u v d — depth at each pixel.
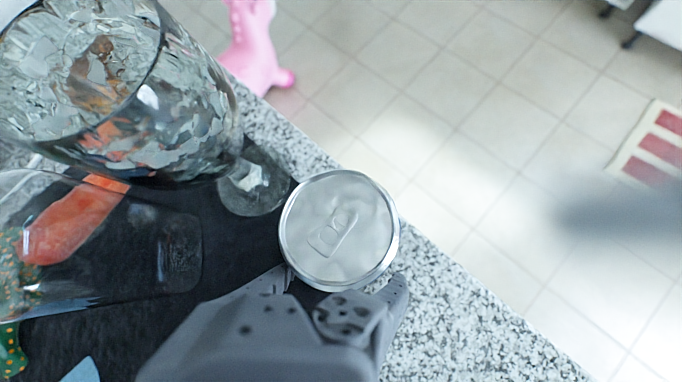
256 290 0.122
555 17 1.319
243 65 1.118
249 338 0.073
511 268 1.036
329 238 0.142
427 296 0.234
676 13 1.011
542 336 0.219
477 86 1.259
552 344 0.218
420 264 0.242
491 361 0.217
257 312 0.084
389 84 1.307
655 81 1.182
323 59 1.385
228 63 1.097
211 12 1.550
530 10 1.344
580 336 0.955
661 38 1.091
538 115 1.192
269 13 1.100
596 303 0.977
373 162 1.207
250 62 1.130
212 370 0.069
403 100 1.276
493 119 1.207
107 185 0.258
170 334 0.243
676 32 1.049
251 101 0.307
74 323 0.254
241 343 0.071
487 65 1.284
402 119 1.250
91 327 0.251
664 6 1.019
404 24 1.395
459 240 1.082
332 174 0.152
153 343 0.242
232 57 1.108
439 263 0.241
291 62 1.399
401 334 0.228
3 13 0.363
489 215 1.097
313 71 1.371
